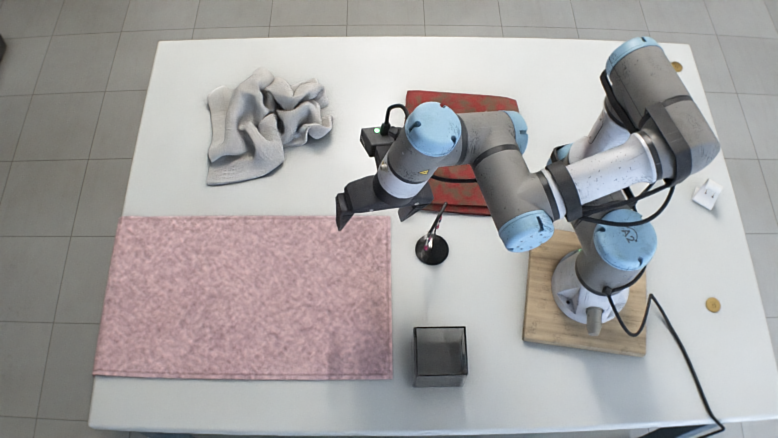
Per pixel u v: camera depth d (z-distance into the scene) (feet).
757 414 3.301
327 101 4.175
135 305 3.564
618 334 3.459
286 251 3.717
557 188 2.439
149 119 4.147
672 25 8.323
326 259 3.696
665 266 3.696
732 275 3.670
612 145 2.841
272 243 3.739
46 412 6.027
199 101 4.209
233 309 3.560
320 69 4.327
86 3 8.473
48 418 6.001
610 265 2.987
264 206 3.862
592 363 3.442
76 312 6.497
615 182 2.439
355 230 3.778
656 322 3.544
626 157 2.424
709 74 7.953
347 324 3.526
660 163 2.392
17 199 7.093
